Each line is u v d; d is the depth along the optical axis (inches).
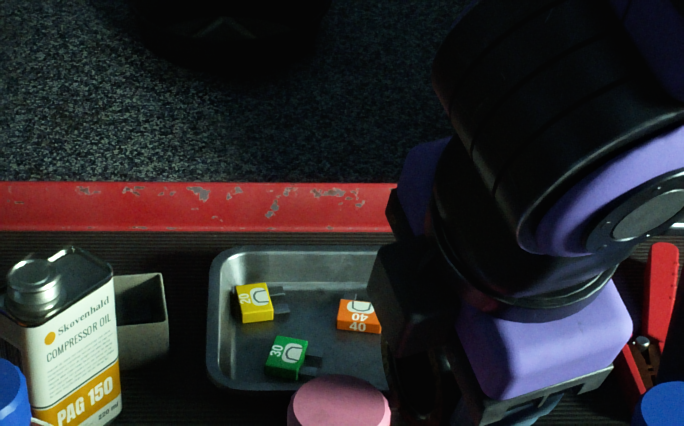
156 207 38.28
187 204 38.27
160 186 37.89
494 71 15.81
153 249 37.89
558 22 15.53
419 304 19.39
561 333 18.95
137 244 38.04
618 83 15.18
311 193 38.24
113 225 38.52
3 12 117.37
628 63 15.23
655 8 14.57
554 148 15.24
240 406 33.20
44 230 38.37
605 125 15.00
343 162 101.47
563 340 18.92
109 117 105.05
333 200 38.42
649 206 15.79
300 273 36.50
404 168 20.37
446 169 18.66
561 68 15.36
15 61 111.05
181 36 107.86
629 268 38.05
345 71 111.83
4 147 101.29
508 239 17.86
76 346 30.26
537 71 15.51
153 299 35.32
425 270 19.38
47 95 107.18
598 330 19.06
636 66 15.22
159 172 99.54
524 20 15.70
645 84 15.12
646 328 34.66
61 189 37.78
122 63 111.46
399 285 19.51
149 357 33.93
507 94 15.71
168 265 37.36
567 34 15.45
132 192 37.95
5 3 118.64
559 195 15.56
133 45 113.81
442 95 16.84
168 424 32.63
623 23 15.27
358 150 102.80
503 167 15.88
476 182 18.24
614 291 19.42
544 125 15.36
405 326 19.50
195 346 34.83
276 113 106.42
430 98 109.04
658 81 14.98
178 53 110.06
